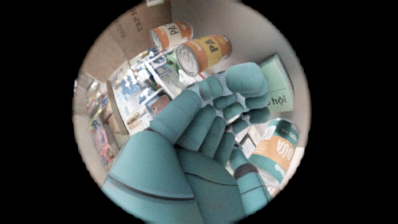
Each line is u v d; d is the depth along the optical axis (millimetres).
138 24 87
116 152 1137
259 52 67
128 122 1404
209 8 60
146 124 1219
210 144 62
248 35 61
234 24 62
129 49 125
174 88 1711
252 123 70
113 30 61
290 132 62
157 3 64
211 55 86
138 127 1457
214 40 81
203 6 61
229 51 99
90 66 67
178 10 89
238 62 108
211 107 64
